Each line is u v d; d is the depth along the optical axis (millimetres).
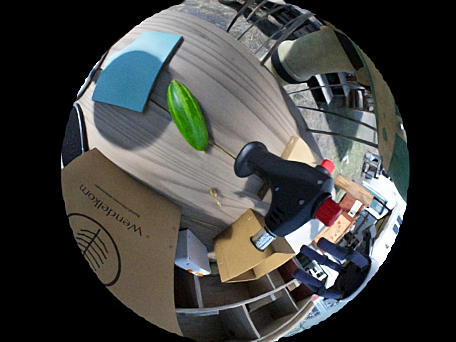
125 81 81
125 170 138
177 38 77
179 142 152
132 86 89
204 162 176
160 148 146
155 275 70
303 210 76
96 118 84
